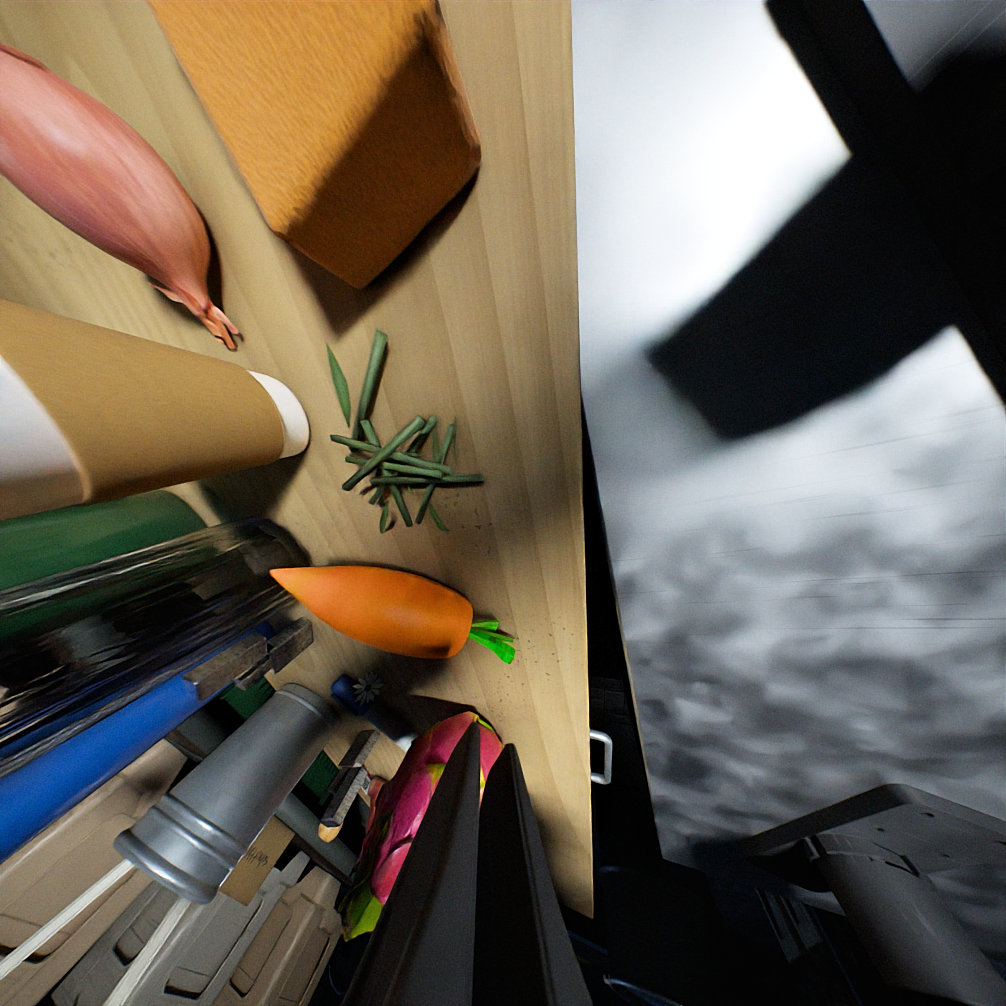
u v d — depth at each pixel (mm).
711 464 119
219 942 542
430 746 156
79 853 398
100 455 65
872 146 74
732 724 182
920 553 110
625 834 1002
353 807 779
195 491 183
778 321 94
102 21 81
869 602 124
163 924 168
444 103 53
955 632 119
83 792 150
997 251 70
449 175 66
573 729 170
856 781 171
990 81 61
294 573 112
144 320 129
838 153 76
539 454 99
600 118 86
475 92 64
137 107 89
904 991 143
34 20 87
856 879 170
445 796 52
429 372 98
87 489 68
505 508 113
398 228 72
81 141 68
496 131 66
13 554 129
